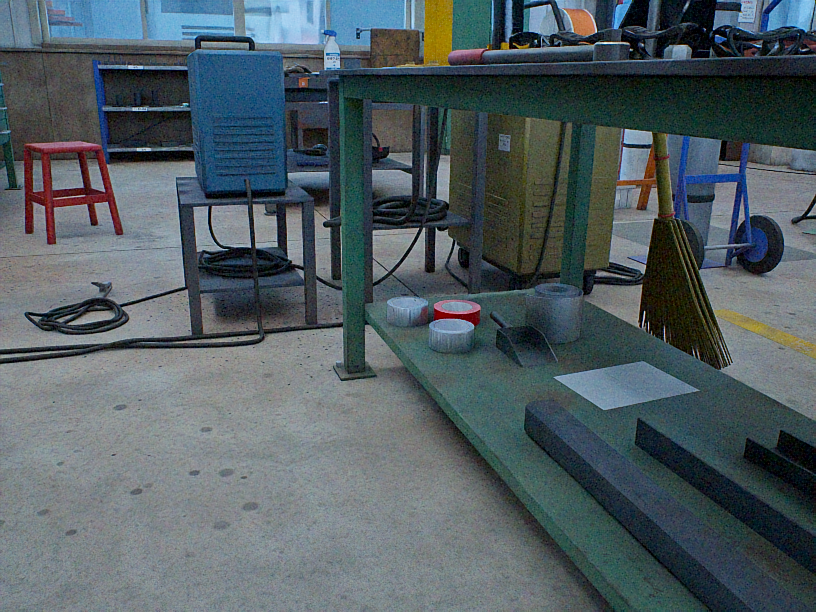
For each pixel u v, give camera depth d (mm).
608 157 2491
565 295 1676
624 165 5550
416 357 1586
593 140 1989
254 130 2164
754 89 539
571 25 2449
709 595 828
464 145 2856
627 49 740
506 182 2532
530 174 2412
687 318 1990
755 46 1042
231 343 2154
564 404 1365
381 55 7333
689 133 609
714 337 1941
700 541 866
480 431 1256
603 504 1027
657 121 647
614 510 1001
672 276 1990
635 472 1017
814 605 848
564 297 1677
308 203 2235
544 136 2388
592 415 1322
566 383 1459
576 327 1693
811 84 492
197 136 2234
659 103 642
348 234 1836
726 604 803
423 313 1788
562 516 1015
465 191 2886
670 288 2018
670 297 2033
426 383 1480
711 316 1938
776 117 522
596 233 2560
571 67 701
